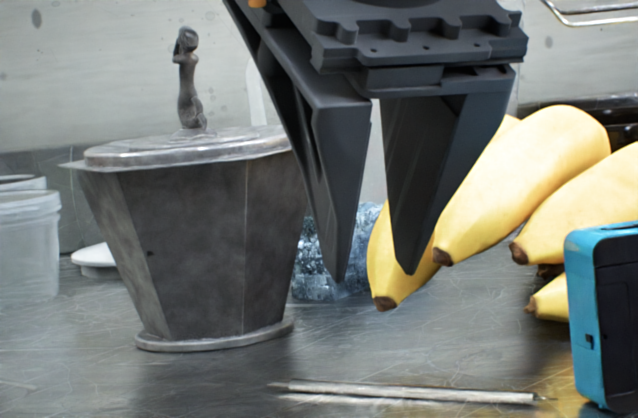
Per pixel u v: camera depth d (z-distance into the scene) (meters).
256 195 0.838
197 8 1.240
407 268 0.702
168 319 0.856
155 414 0.733
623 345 0.655
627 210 0.804
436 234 0.789
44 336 0.933
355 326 0.873
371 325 0.872
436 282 0.972
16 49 1.257
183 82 0.870
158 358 0.846
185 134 0.867
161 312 0.856
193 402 0.747
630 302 0.654
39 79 1.258
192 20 1.242
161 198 0.833
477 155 0.679
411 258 0.698
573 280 0.669
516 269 0.987
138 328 0.928
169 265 0.846
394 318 0.883
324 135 0.646
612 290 0.652
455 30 0.653
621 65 1.215
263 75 0.695
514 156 0.809
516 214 0.799
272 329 0.863
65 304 1.026
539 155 0.815
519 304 0.886
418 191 0.691
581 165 0.849
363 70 0.643
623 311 0.654
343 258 0.683
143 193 0.832
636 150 0.832
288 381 0.768
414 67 0.646
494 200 0.790
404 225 0.701
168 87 1.249
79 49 1.253
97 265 1.102
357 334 0.854
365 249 0.971
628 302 0.654
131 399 0.765
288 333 0.873
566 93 1.221
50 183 1.226
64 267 1.171
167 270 0.847
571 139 0.836
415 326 0.858
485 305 0.893
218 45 1.242
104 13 1.247
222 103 1.247
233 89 1.245
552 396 0.695
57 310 1.008
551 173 0.818
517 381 0.725
